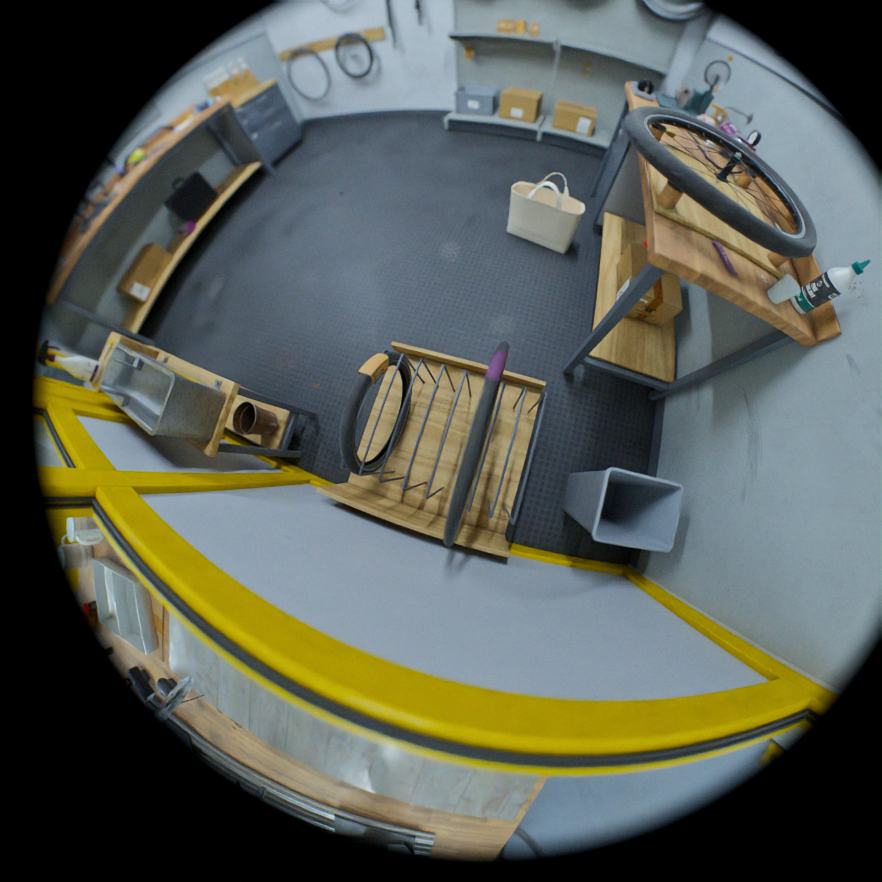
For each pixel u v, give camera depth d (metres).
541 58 1.310
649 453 1.209
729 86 0.650
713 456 0.784
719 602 0.538
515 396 1.213
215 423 0.636
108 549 0.306
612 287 1.210
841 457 0.337
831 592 0.261
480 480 1.119
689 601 0.647
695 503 0.804
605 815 0.603
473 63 1.447
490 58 1.384
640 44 0.968
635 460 1.200
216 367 1.275
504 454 1.149
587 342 0.967
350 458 0.732
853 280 0.323
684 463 0.935
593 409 1.258
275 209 1.641
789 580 0.369
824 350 0.417
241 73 1.047
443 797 0.233
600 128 1.795
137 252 1.120
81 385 1.197
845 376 0.353
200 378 0.679
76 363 0.380
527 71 1.450
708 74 0.559
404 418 1.139
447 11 1.006
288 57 1.231
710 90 0.629
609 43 1.043
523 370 1.299
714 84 0.581
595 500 0.792
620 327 1.152
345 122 2.071
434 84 1.699
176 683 0.243
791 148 0.431
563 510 1.140
